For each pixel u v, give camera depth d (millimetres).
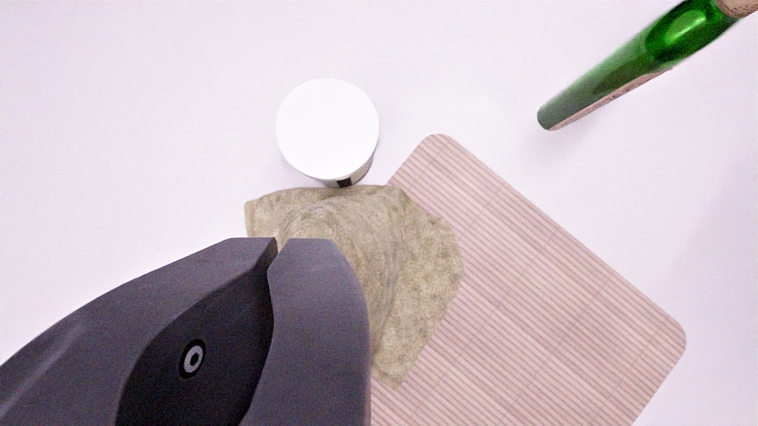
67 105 363
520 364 345
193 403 84
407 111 367
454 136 366
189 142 362
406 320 339
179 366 78
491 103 369
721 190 365
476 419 340
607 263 358
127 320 74
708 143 369
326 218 198
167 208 356
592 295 351
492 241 354
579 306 350
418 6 376
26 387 59
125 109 364
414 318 339
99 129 362
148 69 367
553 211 361
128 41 369
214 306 86
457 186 357
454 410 341
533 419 341
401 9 375
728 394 349
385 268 245
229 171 360
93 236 353
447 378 343
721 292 357
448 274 326
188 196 357
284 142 268
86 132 361
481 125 367
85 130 361
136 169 359
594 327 348
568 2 378
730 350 352
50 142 360
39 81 365
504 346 346
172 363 76
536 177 363
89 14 371
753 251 360
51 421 54
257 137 363
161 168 359
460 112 368
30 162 358
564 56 374
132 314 76
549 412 342
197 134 362
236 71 368
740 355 352
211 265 98
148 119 363
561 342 347
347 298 82
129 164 359
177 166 360
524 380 344
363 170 315
